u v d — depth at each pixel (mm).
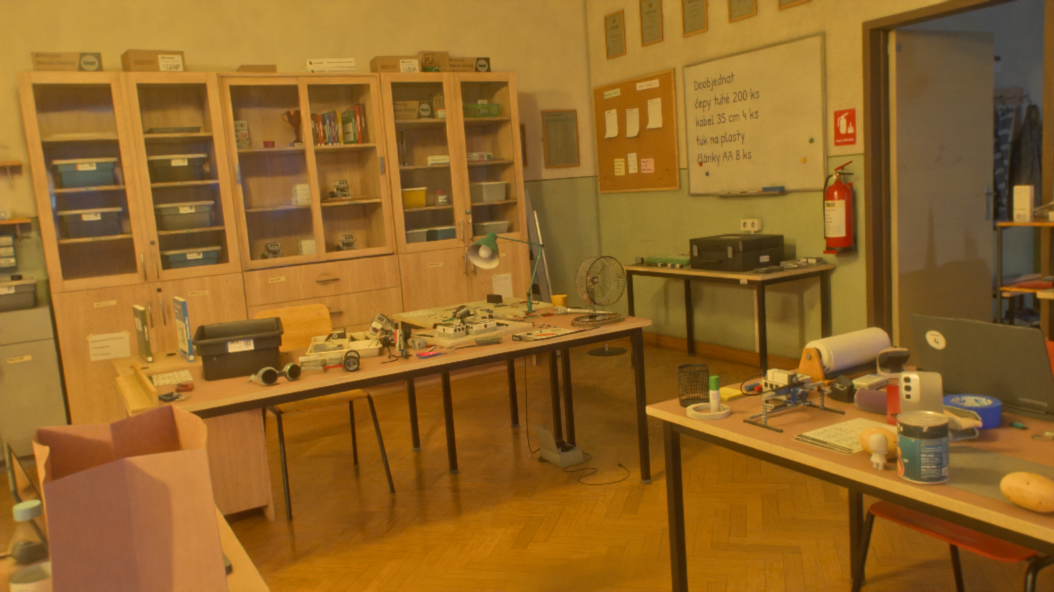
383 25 5900
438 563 3010
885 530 3005
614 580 2783
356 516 3512
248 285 5060
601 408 4867
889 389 1892
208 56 5345
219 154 4915
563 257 6815
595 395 5169
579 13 6698
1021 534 1412
